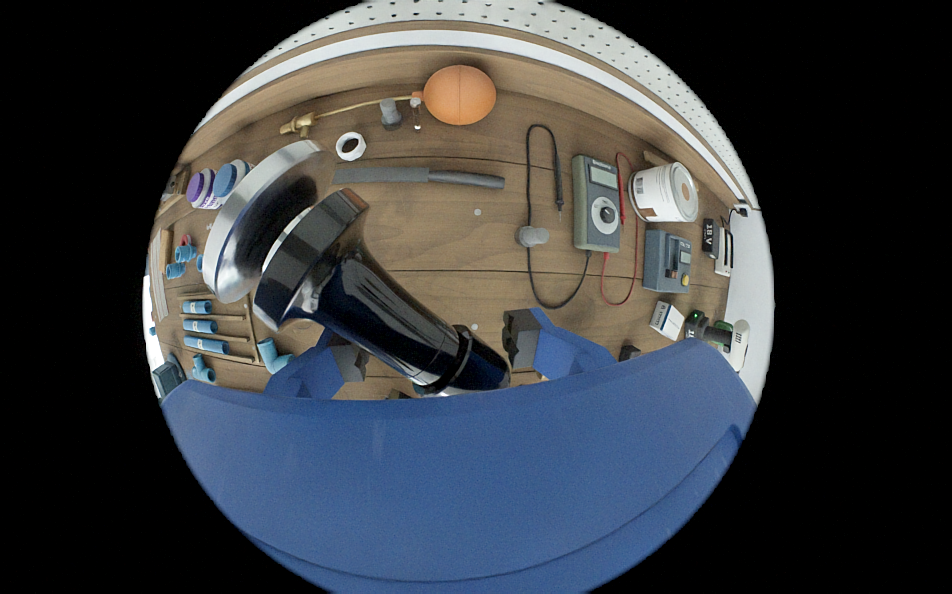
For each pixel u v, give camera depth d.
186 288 0.278
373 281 0.064
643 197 0.313
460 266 0.349
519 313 0.092
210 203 0.223
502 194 0.332
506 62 0.209
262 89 0.154
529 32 0.132
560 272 0.369
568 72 0.208
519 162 0.323
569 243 0.360
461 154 0.312
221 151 0.229
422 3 0.085
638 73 0.133
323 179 0.057
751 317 0.347
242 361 0.337
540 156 0.323
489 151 0.315
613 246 0.331
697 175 0.341
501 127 0.306
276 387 0.053
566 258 0.365
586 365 0.062
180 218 0.234
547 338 0.080
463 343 0.083
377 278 0.066
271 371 0.316
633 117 0.258
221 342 0.298
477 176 0.301
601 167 0.300
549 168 0.329
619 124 0.304
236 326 0.314
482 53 0.194
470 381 0.077
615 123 0.307
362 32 0.119
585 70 0.196
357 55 0.173
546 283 0.370
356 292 0.061
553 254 0.361
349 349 0.076
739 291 0.418
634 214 0.361
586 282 0.378
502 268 0.357
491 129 0.306
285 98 0.210
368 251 0.067
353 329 0.064
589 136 0.319
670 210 0.267
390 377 0.376
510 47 0.185
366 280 0.063
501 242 0.348
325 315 0.059
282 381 0.056
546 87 0.258
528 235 0.306
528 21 0.110
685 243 0.336
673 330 0.384
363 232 0.066
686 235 0.389
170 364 0.269
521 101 0.296
